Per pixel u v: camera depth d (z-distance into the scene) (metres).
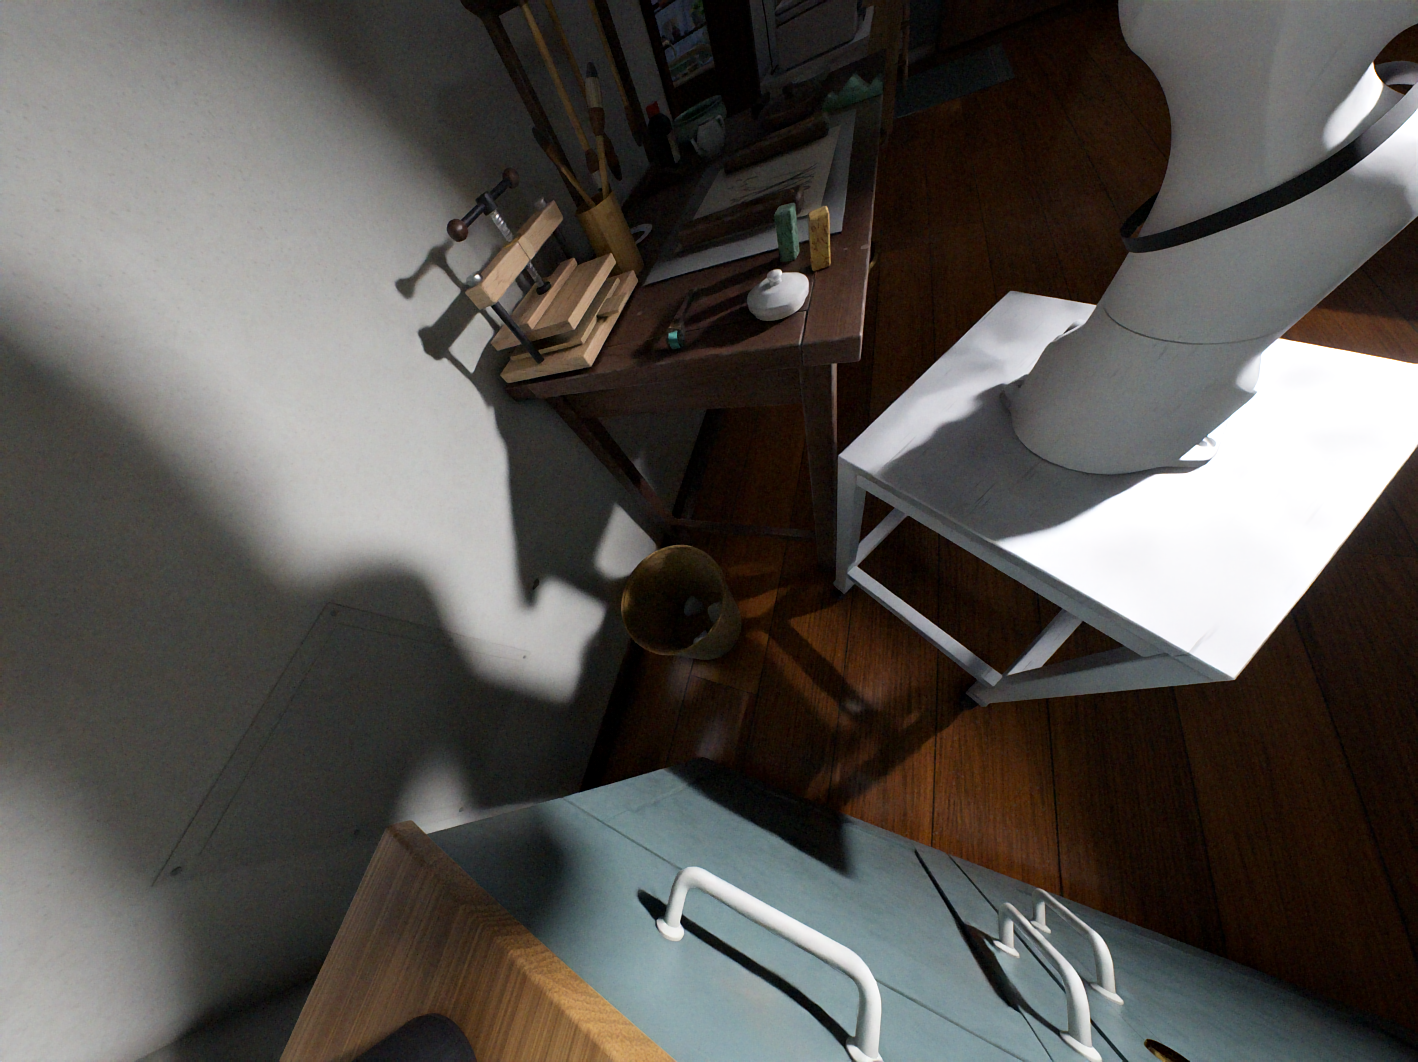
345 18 0.356
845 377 1.288
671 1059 0.144
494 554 0.610
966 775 0.683
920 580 0.884
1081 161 1.360
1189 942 0.491
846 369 1.304
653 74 0.857
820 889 0.361
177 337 0.290
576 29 0.632
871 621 0.884
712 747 0.885
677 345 0.430
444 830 0.262
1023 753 0.665
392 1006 0.179
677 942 0.224
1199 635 0.256
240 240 0.315
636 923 0.230
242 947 0.353
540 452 0.679
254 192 0.319
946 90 2.090
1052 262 1.180
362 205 0.394
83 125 0.236
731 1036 0.169
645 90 0.837
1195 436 0.284
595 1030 0.147
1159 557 0.287
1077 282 1.105
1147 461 0.311
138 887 0.291
